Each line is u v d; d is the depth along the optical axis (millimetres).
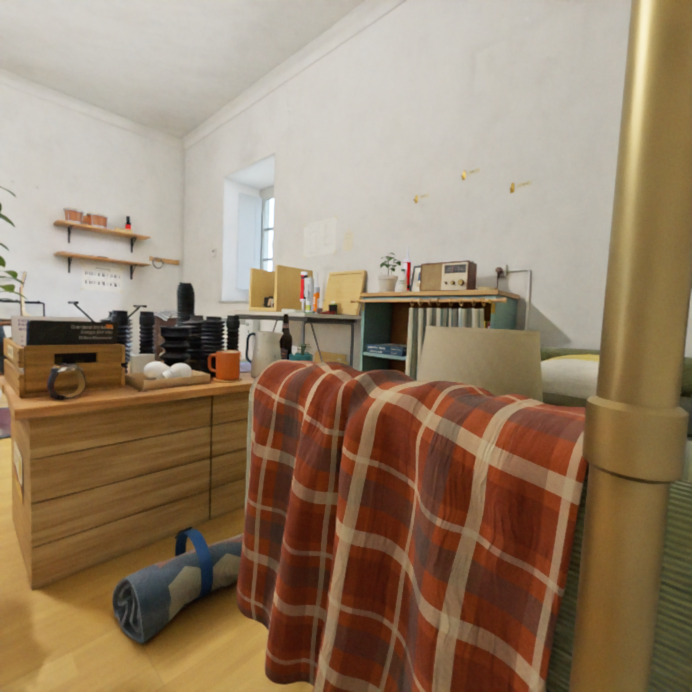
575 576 290
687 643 246
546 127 1914
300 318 2436
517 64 2008
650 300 109
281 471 543
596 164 1767
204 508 1142
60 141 4010
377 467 418
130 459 972
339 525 417
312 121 3173
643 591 113
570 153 1841
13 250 3800
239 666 683
